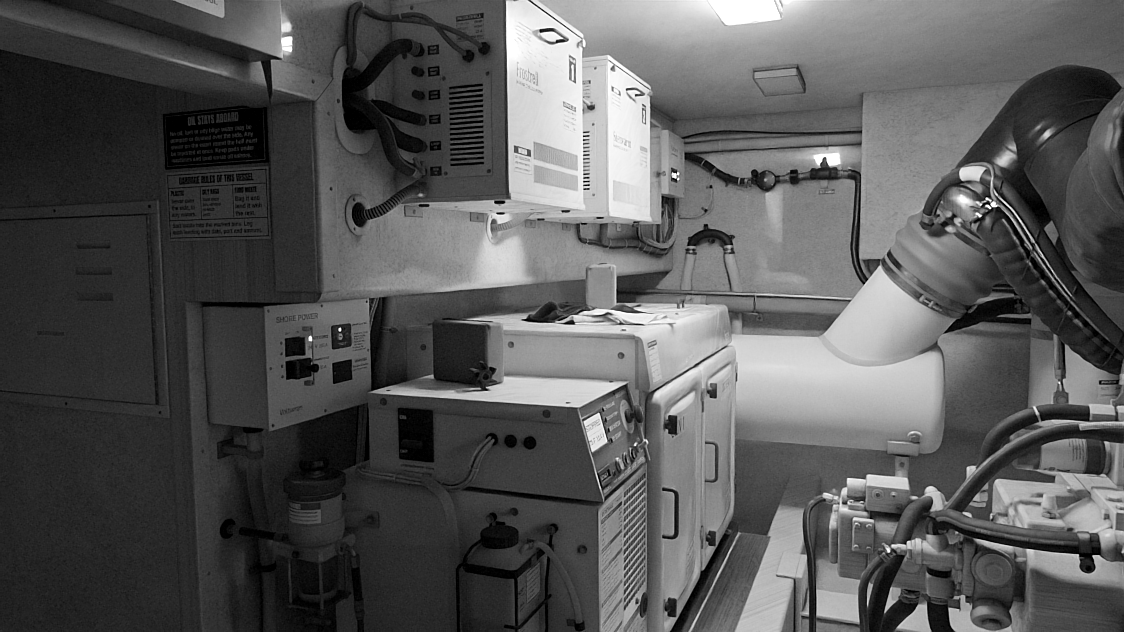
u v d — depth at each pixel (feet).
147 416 5.310
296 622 6.149
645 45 7.985
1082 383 8.642
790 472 11.561
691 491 6.602
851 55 8.453
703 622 6.856
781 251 12.003
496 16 4.964
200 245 5.004
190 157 4.965
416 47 5.074
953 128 10.052
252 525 5.689
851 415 8.711
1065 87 7.221
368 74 4.796
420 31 5.181
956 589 5.552
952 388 11.246
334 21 4.713
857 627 7.582
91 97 5.274
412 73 5.142
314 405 5.457
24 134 5.560
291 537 5.031
